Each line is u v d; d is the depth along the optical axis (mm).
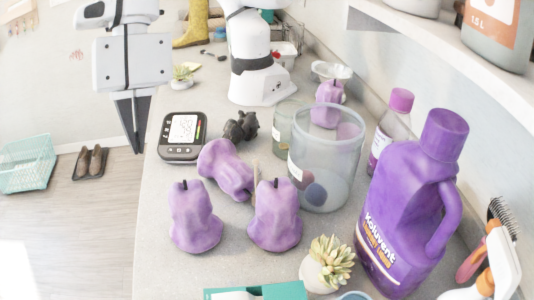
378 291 441
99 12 320
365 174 666
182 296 434
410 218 365
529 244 332
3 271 1193
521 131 359
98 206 1734
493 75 184
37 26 1485
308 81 1030
